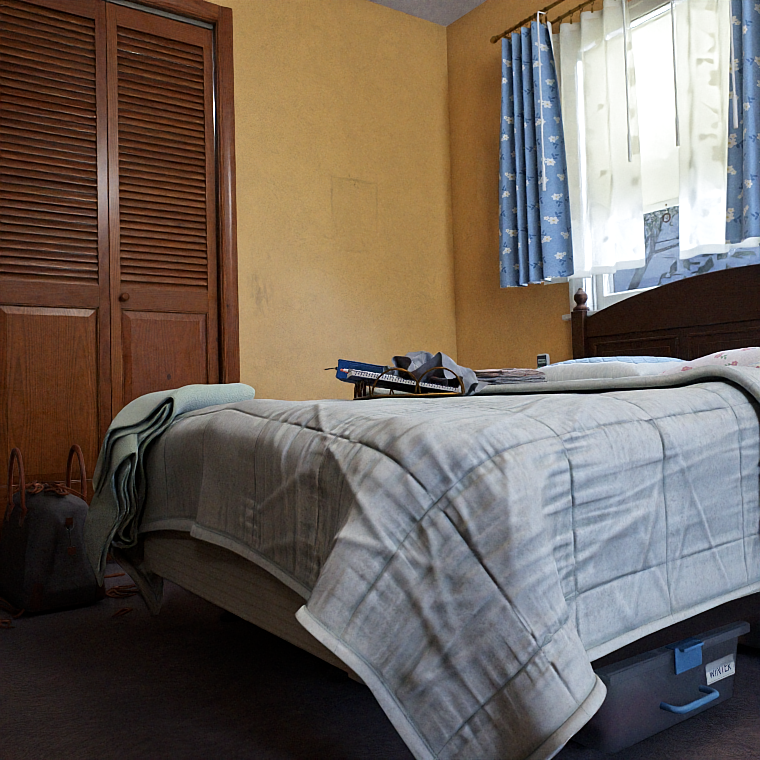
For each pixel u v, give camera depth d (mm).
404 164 3880
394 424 1144
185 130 3254
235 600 1499
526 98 3323
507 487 1048
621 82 3076
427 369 1845
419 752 1049
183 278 3219
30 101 2903
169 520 1738
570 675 965
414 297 3875
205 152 3290
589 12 3193
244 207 3354
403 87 3900
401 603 1058
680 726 1395
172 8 3203
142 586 2049
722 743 1323
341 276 3628
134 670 1777
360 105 3740
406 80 3914
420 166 3939
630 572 1204
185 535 1723
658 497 1246
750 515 1412
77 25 3021
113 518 1848
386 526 1066
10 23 2882
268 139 3439
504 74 3434
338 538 1070
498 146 3759
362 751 1331
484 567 1023
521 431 1126
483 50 3847
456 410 1236
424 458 1078
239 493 1430
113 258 3042
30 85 2906
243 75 3383
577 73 3278
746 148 2496
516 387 1951
